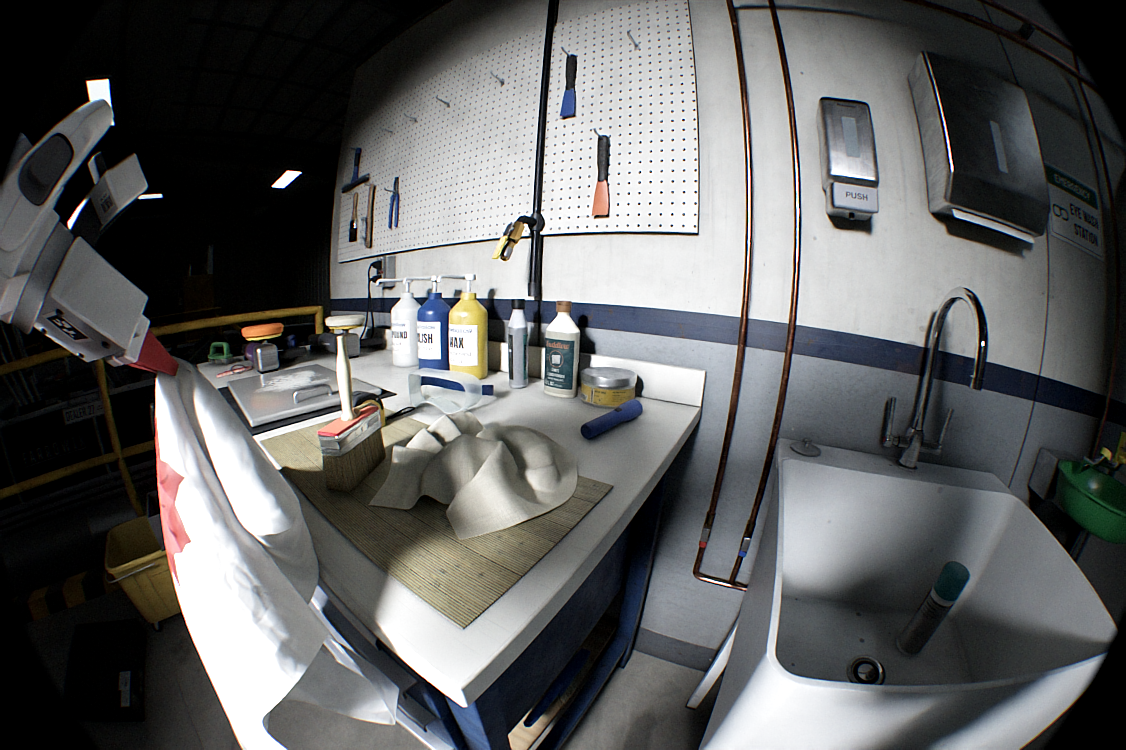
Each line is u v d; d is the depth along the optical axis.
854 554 0.531
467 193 0.978
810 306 0.629
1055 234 0.236
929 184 0.414
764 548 0.506
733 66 0.574
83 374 1.478
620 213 0.772
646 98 0.676
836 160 0.467
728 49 0.565
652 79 0.656
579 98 0.753
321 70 2.446
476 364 0.895
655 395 0.807
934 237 0.451
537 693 0.511
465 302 0.872
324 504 0.330
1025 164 0.205
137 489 1.274
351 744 0.525
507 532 0.332
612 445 0.557
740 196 0.654
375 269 1.306
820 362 0.637
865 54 0.403
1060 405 0.289
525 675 0.457
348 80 2.823
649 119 0.687
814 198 0.576
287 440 0.466
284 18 1.404
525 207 0.890
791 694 0.185
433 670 0.176
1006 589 0.246
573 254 0.873
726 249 0.695
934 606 0.336
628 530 0.793
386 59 1.125
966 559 0.385
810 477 0.576
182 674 0.427
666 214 0.722
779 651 0.470
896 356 0.547
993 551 0.333
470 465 0.397
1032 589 0.176
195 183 4.838
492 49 0.838
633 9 0.616
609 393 0.725
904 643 0.369
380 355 1.189
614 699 0.818
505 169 0.899
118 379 1.246
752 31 0.520
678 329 0.781
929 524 0.444
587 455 0.519
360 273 1.371
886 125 0.442
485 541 0.315
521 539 0.323
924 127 0.371
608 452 0.531
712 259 0.714
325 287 8.064
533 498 0.393
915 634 0.353
